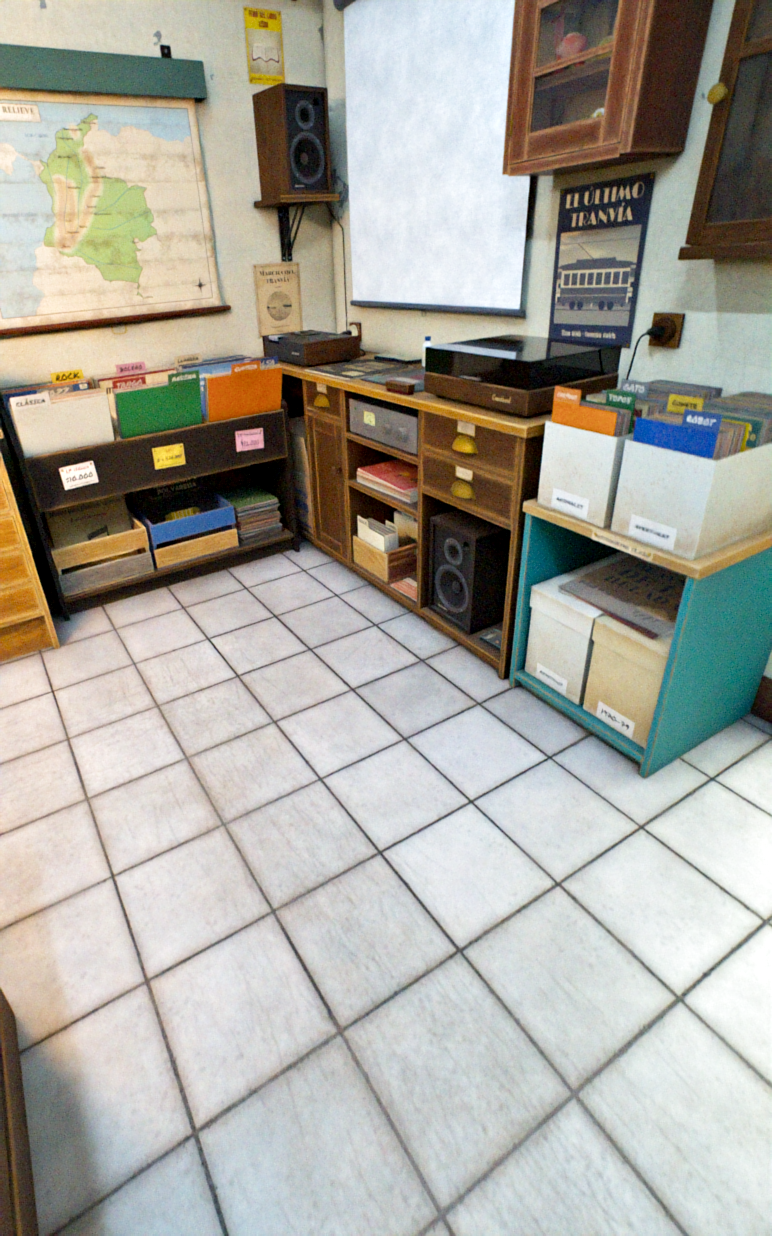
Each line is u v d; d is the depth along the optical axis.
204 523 2.710
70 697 2.084
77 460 2.319
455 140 2.130
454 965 1.237
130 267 2.548
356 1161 0.982
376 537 2.502
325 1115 1.035
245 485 3.080
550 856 1.443
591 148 1.566
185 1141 1.016
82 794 1.696
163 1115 1.048
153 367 2.674
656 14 1.371
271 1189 0.959
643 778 1.632
